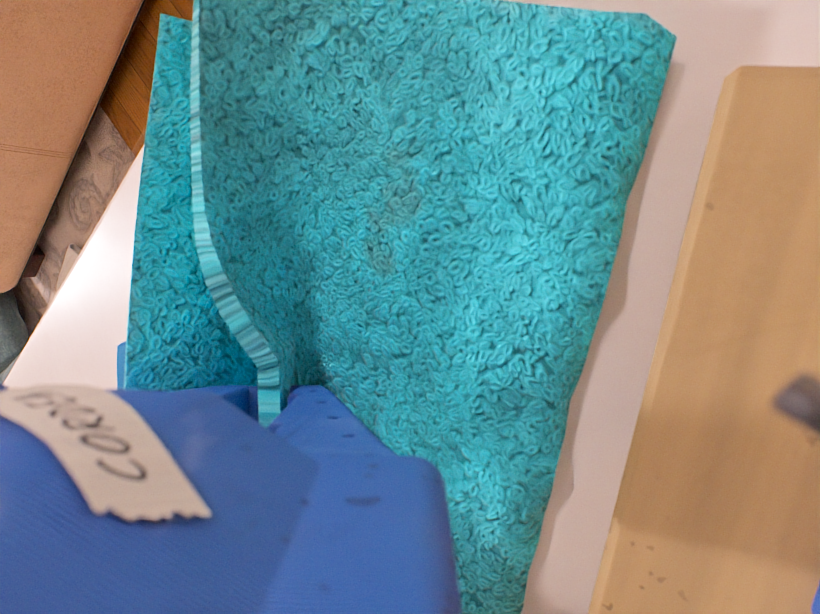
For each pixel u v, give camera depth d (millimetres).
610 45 78
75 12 933
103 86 1084
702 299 70
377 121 96
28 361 176
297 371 112
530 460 92
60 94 1023
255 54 93
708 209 68
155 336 98
